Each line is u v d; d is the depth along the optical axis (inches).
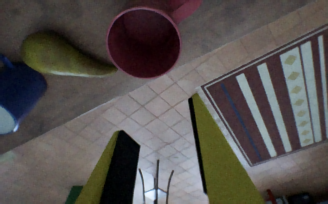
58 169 89.63
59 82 12.71
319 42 52.21
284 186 108.73
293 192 114.49
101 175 2.10
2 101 9.19
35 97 11.31
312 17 47.91
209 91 62.08
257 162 90.78
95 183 2.03
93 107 14.23
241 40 51.35
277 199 117.64
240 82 60.15
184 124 71.96
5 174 91.36
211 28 10.71
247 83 60.49
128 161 2.53
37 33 9.15
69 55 9.81
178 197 113.18
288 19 48.08
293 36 51.02
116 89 13.23
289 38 51.35
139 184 101.20
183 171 94.08
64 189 102.66
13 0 9.46
